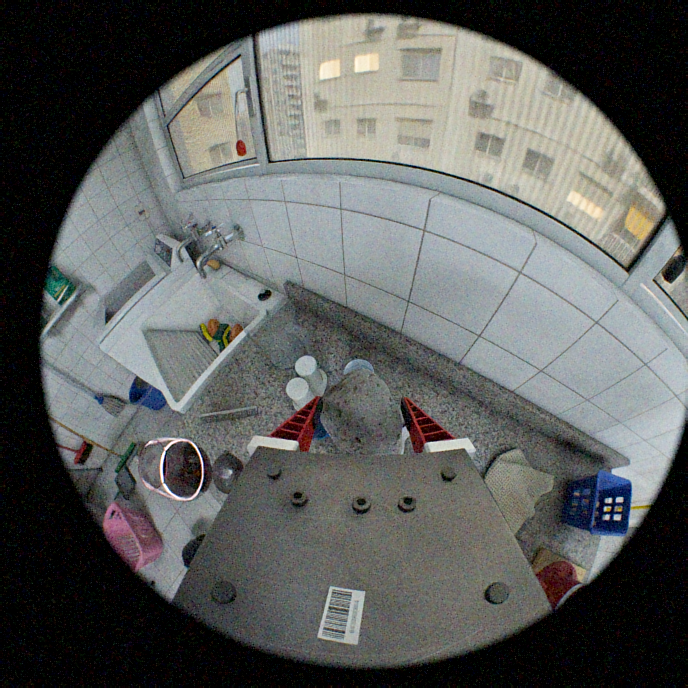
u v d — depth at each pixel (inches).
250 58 4.92
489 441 15.50
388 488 2.44
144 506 26.68
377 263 14.31
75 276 16.56
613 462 10.59
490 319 12.25
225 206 18.09
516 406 15.22
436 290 13.25
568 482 11.90
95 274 21.78
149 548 17.03
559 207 6.81
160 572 16.11
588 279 6.43
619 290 6.30
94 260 20.27
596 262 6.81
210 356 29.76
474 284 11.24
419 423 5.16
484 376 16.40
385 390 6.43
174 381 19.36
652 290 4.76
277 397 17.64
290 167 13.29
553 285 8.05
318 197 12.23
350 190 10.77
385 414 5.80
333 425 6.19
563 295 7.96
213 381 18.02
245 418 16.24
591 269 6.94
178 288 27.62
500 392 15.39
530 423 15.56
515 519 10.94
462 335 14.73
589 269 6.87
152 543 18.99
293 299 23.56
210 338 32.77
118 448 33.88
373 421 5.55
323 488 2.39
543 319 9.70
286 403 17.38
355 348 20.89
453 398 18.00
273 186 13.05
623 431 8.94
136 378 39.37
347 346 21.00
